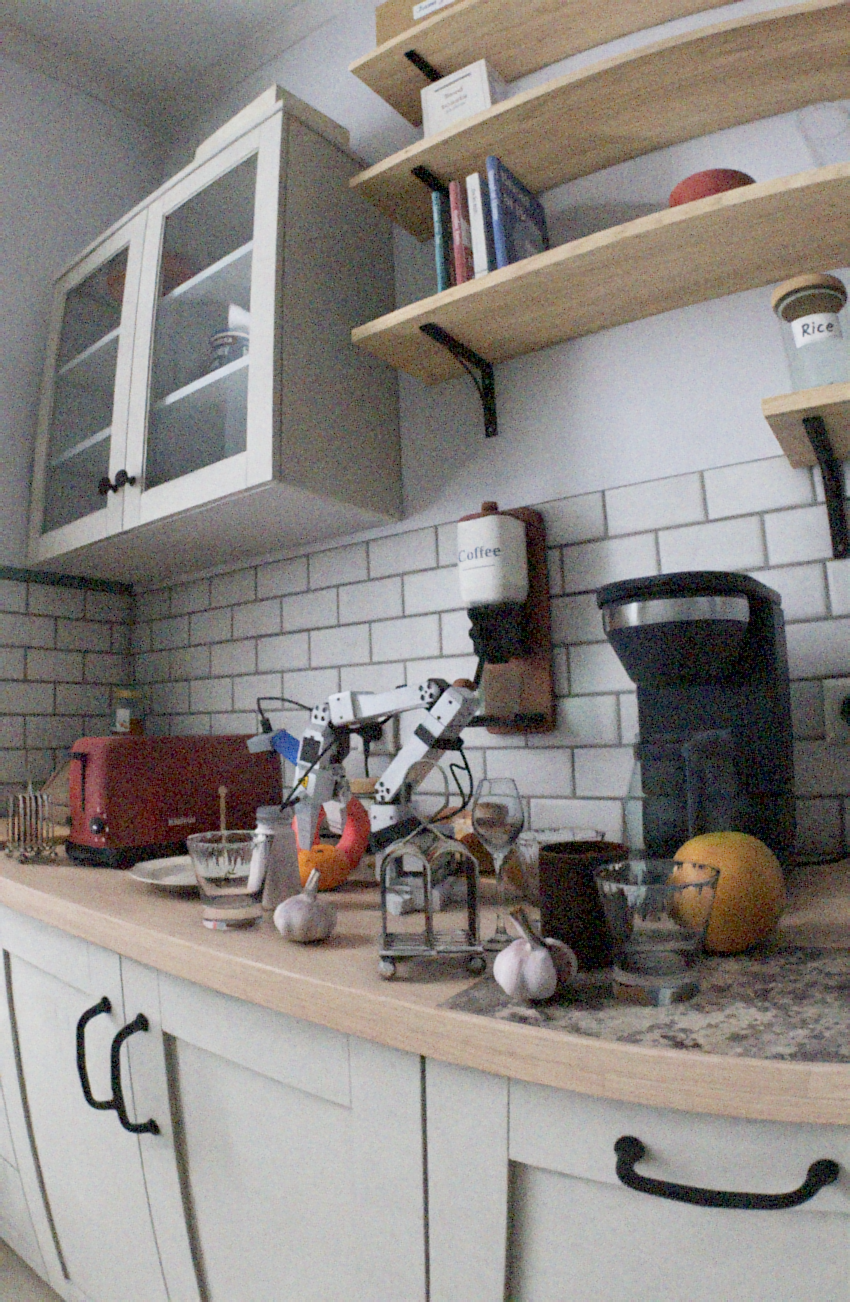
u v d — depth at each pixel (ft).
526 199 3.609
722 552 3.176
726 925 1.688
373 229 4.384
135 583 5.981
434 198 3.593
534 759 3.668
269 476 3.498
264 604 4.971
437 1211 1.559
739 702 2.536
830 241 2.671
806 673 2.911
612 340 3.582
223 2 5.104
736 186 2.687
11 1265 3.328
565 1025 1.418
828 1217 1.035
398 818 2.510
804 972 1.533
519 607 3.524
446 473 4.152
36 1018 2.876
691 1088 1.194
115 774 3.279
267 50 5.683
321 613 4.641
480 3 3.397
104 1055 2.476
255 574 5.063
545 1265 1.389
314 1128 1.857
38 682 5.250
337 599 4.577
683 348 3.347
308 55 5.378
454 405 4.156
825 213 2.486
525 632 3.637
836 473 2.862
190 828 3.542
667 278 3.096
